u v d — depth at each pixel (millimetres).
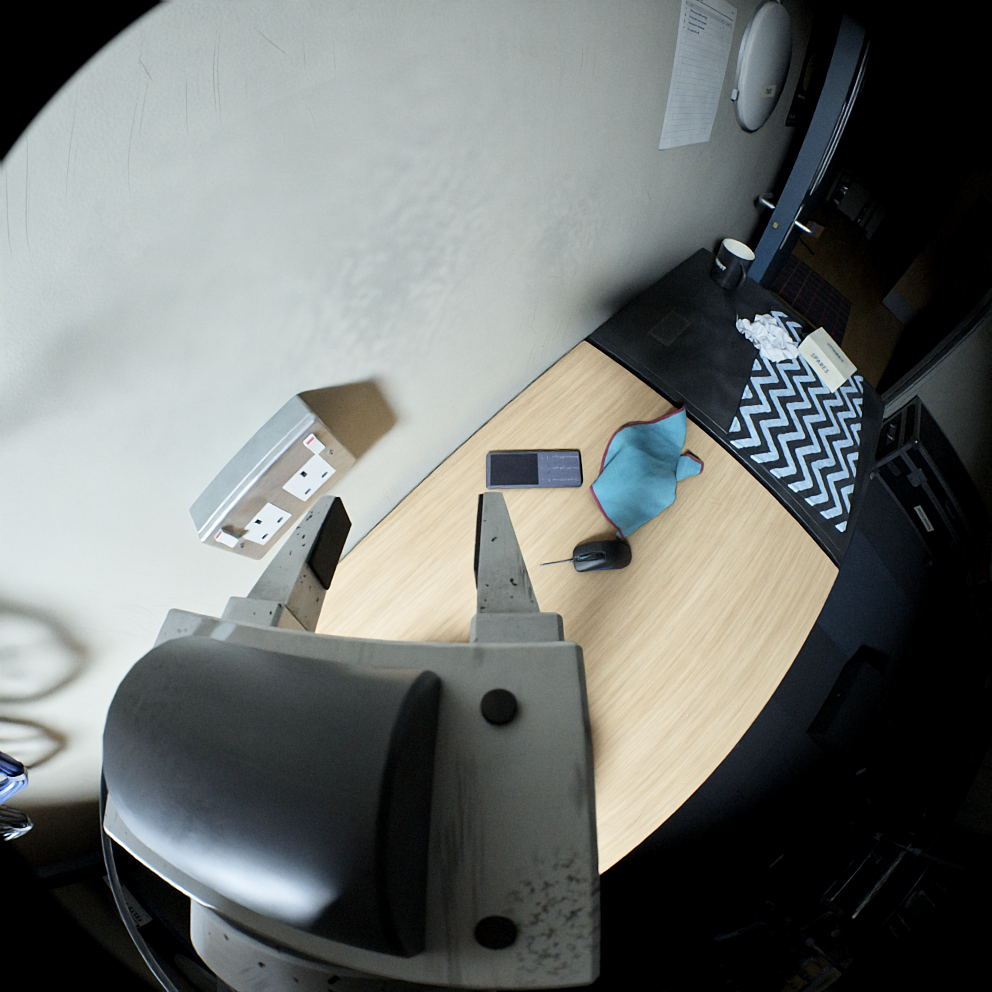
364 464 424
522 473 510
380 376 341
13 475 85
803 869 721
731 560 459
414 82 128
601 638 442
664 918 779
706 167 438
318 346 259
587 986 613
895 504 1301
